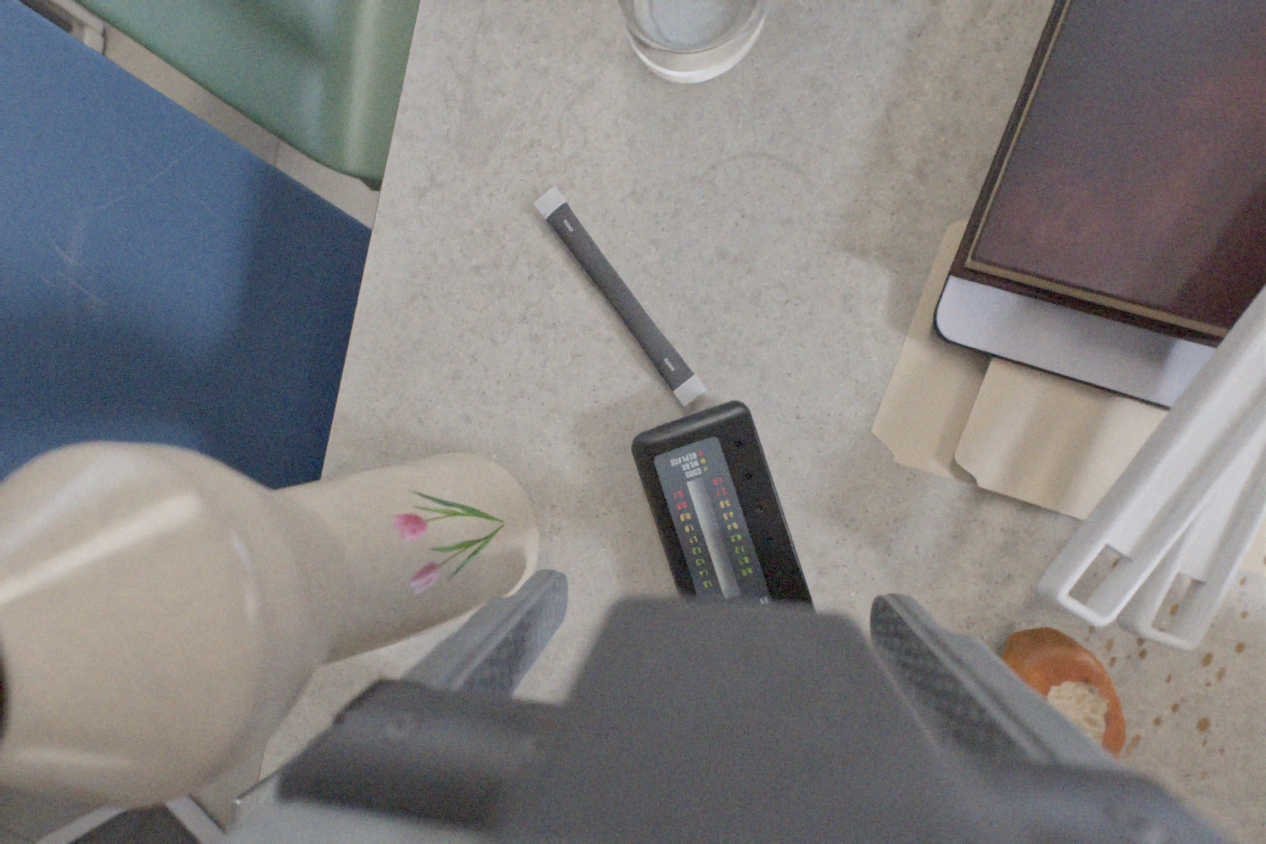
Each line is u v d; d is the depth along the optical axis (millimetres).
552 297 183
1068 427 154
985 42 155
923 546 166
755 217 169
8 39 213
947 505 164
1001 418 156
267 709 73
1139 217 132
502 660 105
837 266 166
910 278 162
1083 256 134
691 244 174
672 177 173
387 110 503
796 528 173
